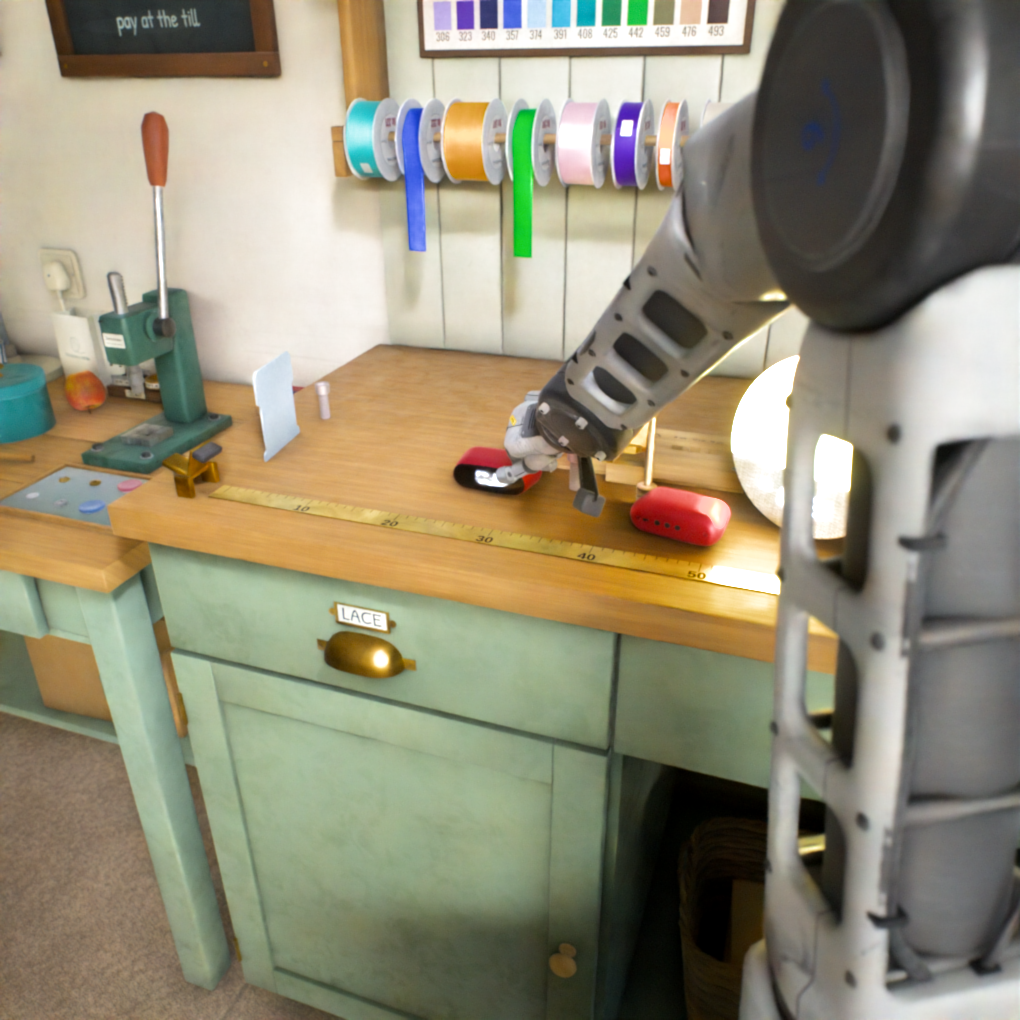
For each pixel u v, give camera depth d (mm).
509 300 1308
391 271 1354
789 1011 341
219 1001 1369
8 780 1797
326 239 1381
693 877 1245
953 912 303
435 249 1313
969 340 230
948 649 276
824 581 295
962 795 289
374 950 1145
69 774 1811
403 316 1381
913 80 212
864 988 300
